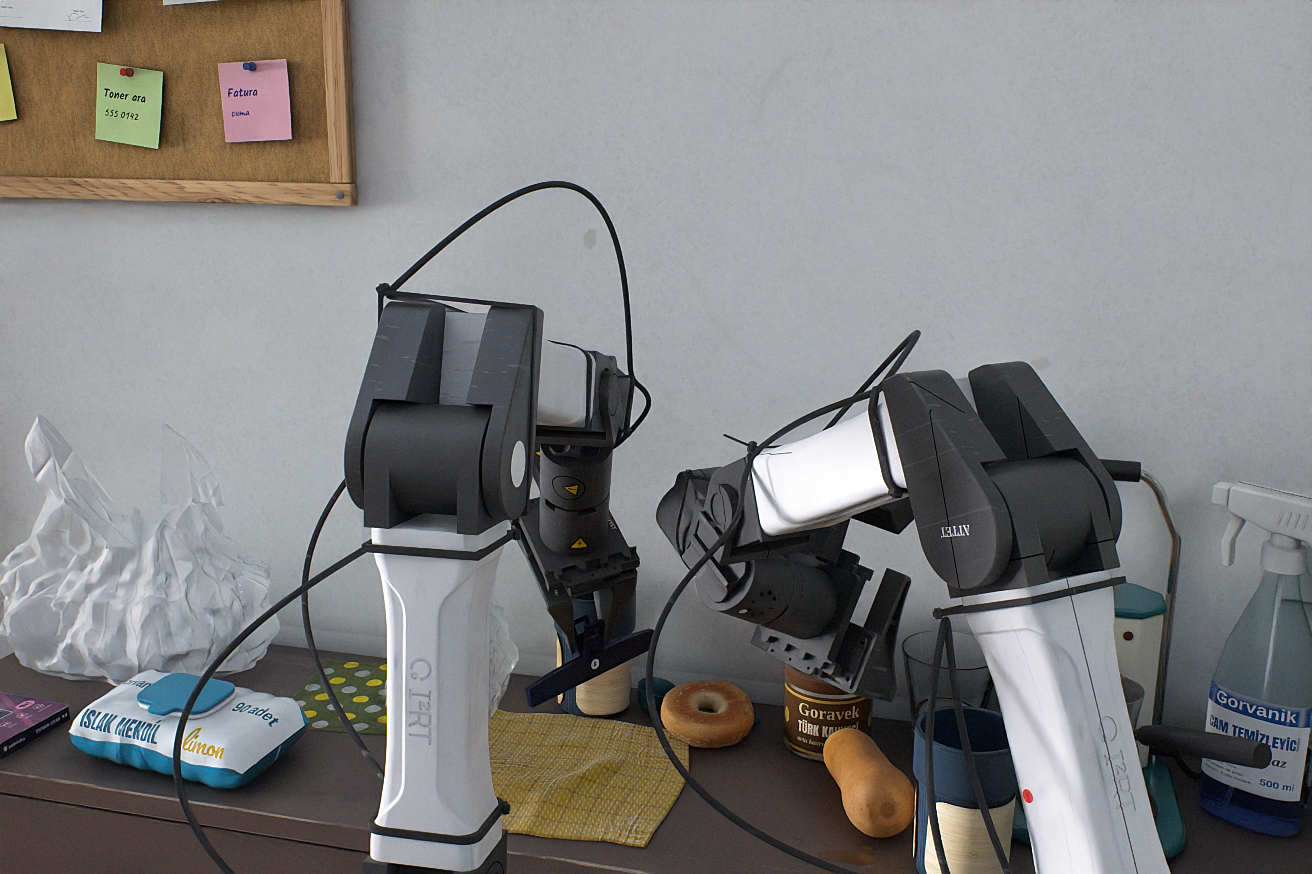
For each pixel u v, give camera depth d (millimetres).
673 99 1165
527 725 1217
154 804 1090
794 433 1207
